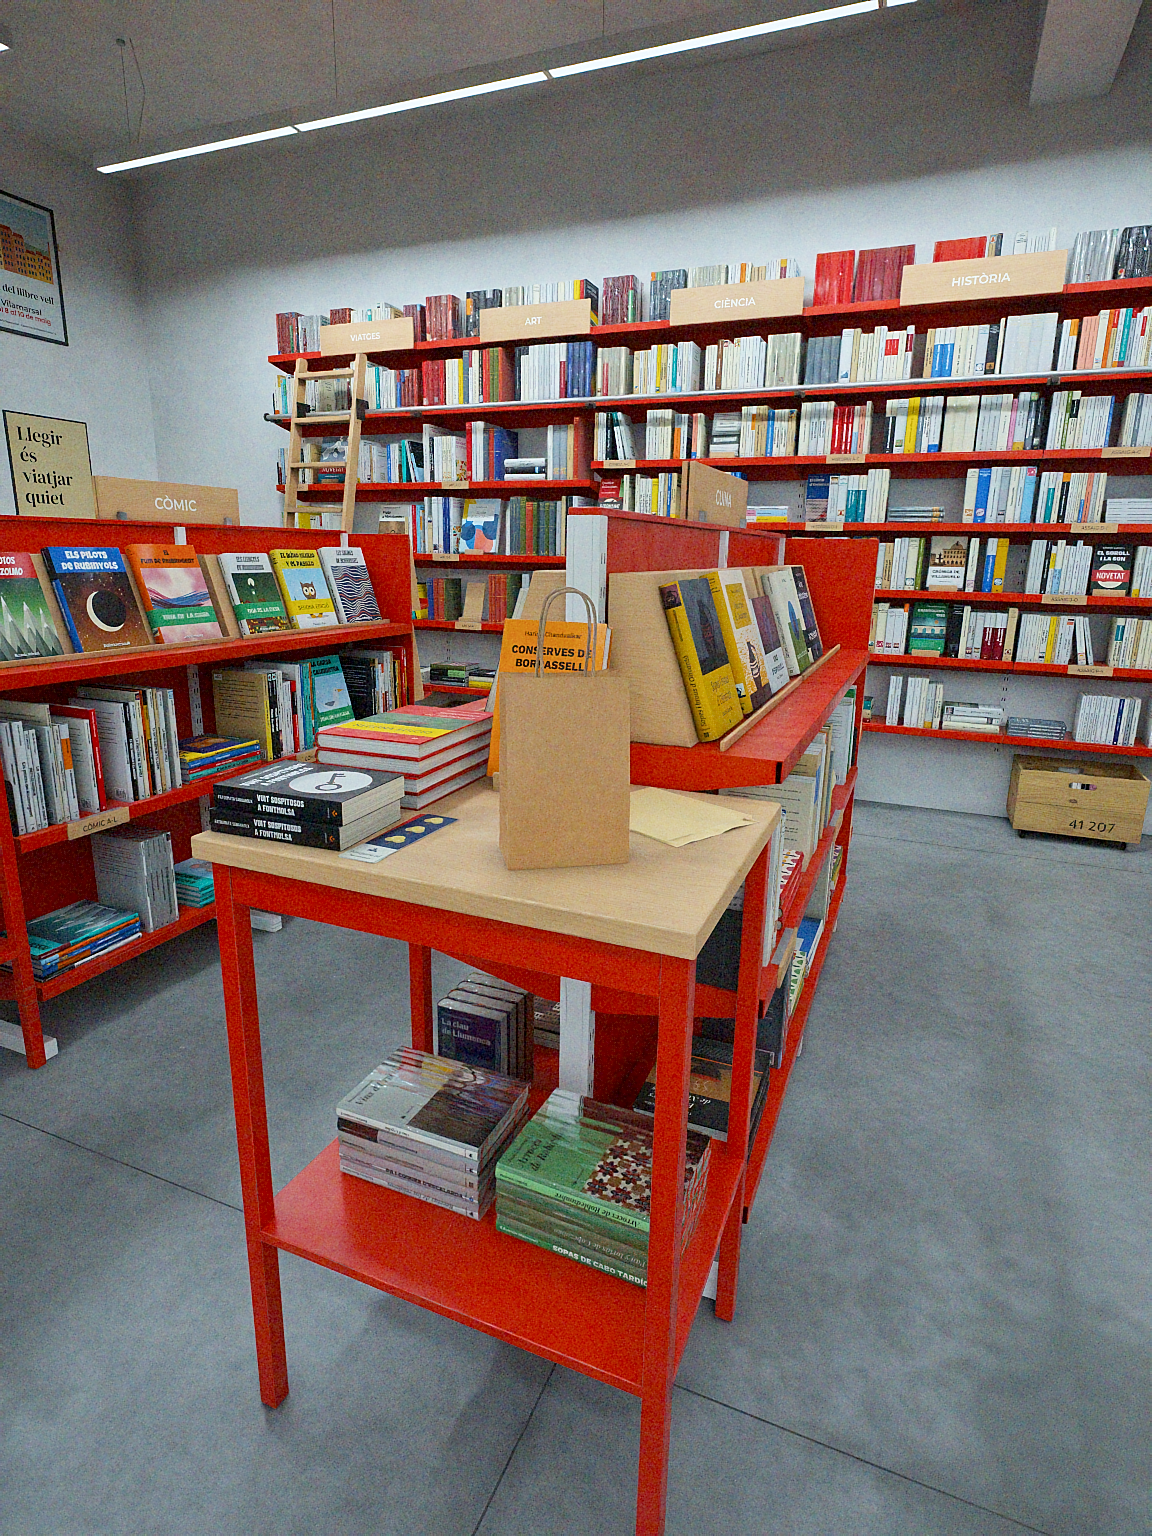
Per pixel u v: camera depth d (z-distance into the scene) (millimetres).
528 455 4753
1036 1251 1562
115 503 2401
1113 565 3606
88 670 2051
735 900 1295
